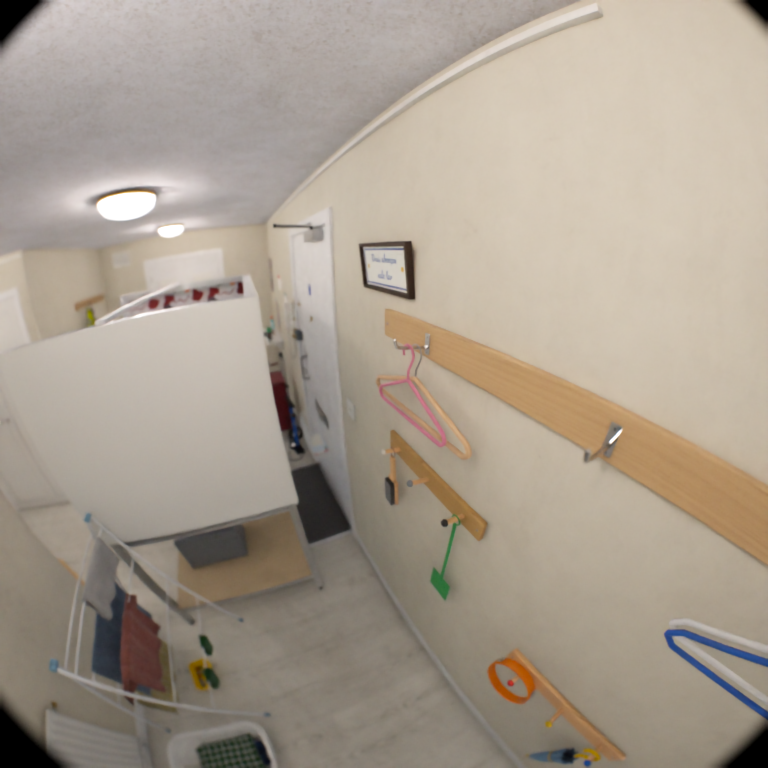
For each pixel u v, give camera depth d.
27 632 0.314
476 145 0.426
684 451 0.237
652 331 0.271
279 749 0.646
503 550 0.585
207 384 0.837
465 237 0.518
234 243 3.158
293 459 2.744
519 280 0.437
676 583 0.241
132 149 0.543
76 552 1.316
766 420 0.157
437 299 0.639
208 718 0.700
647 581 0.283
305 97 0.522
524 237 0.406
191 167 0.860
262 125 0.644
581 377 0.374
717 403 0.209
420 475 0.845
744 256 0.155
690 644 0.173
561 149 0.301
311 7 0.225
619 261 0.288
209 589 1.252
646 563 0.289
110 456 0.723
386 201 0.732
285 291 2.491
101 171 0.592
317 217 1.248
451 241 0.555
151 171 0.769
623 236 0.273
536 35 0.232
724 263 0.177
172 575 1.445
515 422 0.507
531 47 0.256
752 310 0.160
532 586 0.509
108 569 0.646
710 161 0.151
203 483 0.940
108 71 0.207
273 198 1.788
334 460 2.001
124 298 1.448
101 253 2.314
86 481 0.689
